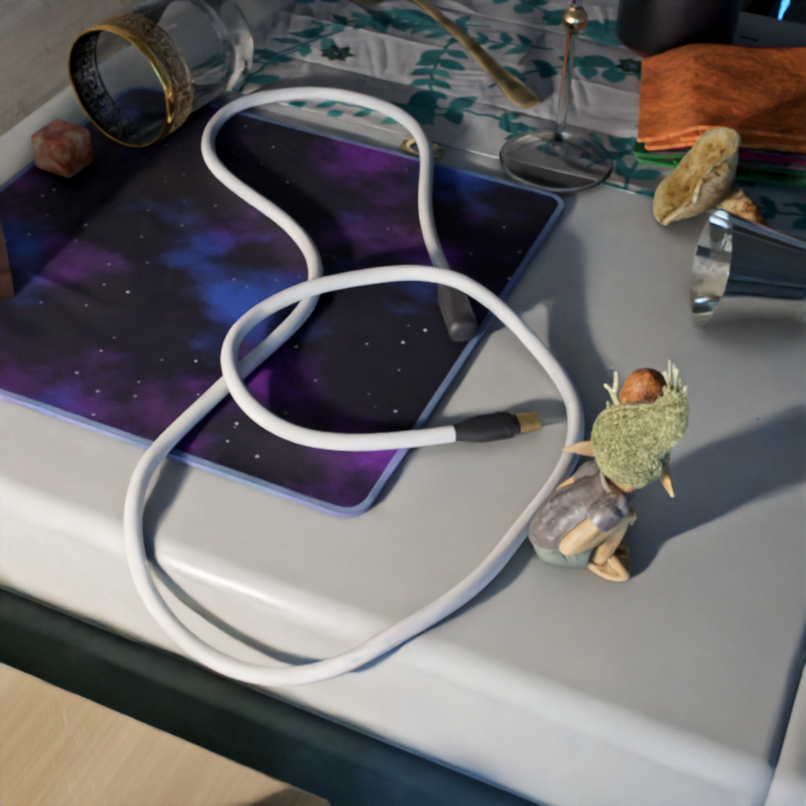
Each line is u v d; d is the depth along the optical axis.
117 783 0.520
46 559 0.615
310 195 0.785
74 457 0.619
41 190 0.780
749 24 0.979
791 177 0.807
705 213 0.789
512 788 0.572
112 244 0.742
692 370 0.680
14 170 0.801
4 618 0.666
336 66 0.909
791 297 0.681
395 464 0.618
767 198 0.802
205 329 0.688
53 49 0.999
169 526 0.589
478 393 0.662
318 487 0.605
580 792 0.551
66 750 0.531
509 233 0.762
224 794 0.518
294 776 0.640
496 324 0.703
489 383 0.668
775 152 0.810
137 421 0.634
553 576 0.574
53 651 0.664
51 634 0.657
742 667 0.540
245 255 0.738
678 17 0.901
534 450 0.632
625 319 0.710
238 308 0.702
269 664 0.590
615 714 0.523
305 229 0.759
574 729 0.528
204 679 0.633
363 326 0.694
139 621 0.614
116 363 0.666
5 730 0.537
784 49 0.887
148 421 0.635
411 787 0.603
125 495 0.602
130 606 0.609
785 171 0.809
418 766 0.601
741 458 0.632
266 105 0.868
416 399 0.652
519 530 0.582
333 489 0.605
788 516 0.605
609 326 0.705
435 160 0.824
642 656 0.543
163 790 0.519
